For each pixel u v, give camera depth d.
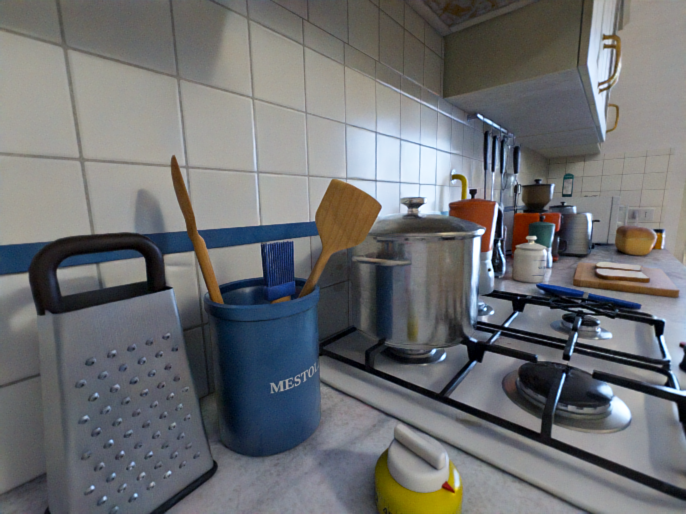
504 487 0.283
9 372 0.281
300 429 0.334
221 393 0.324
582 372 0.408
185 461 0.280
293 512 0.264
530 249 0.958
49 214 0.291
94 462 0.227
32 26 0.272
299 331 0.319
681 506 0.254
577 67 0.706
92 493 0.226
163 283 0.283
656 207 1.918
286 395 0.318
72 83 0.295
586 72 0.726
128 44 0.324
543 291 0.883
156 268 0.276
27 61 0.271
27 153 0.277
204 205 0.400
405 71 0.726
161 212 0.363
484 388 0.419
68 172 0.298
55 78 0.286
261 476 0.299
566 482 0.277
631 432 0.335
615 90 1.971
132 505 0.247
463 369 0.427
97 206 0.318
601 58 0.952
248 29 0.423
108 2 0.309
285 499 0.275
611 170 2.028
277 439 0.321
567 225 1.397
